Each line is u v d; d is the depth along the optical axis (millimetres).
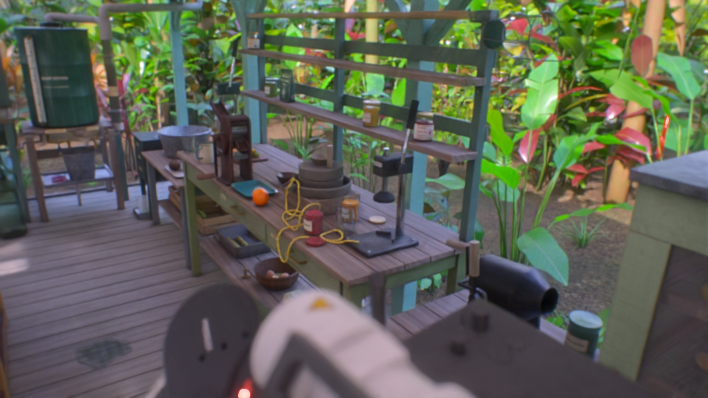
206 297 438
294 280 2726
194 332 425
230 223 3610
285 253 1967
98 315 2908
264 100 2939
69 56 4032
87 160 4272
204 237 3369
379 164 1761
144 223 4246
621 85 4105
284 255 2067
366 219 2124
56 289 3171
